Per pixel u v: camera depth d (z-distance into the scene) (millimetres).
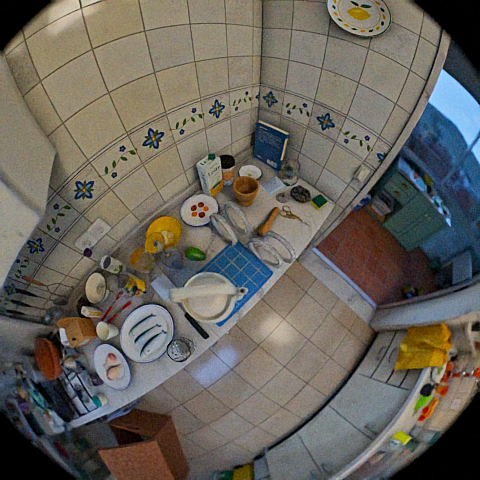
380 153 425
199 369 1110
